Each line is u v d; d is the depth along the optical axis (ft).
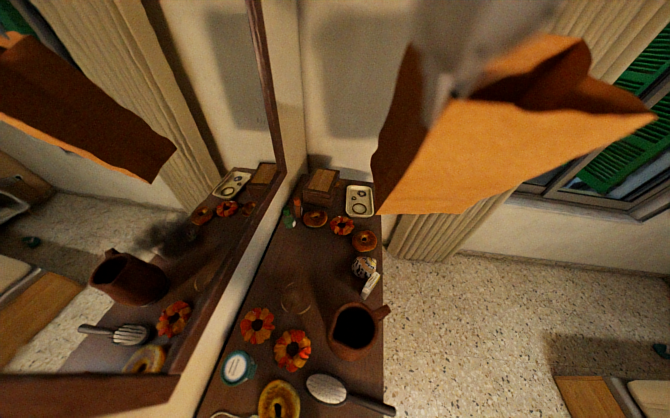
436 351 3.702
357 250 2.294
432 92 0.444
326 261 2.199
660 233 3.715
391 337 3.900
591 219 3.778
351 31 2.255
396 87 0.947
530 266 5.208
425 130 0.665
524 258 5.181
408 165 0.861
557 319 4.122
